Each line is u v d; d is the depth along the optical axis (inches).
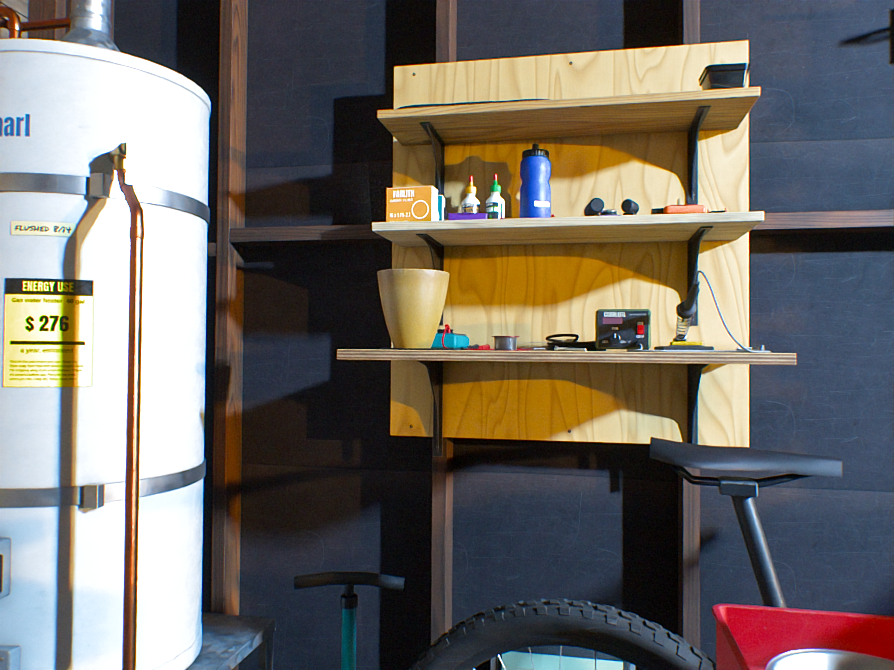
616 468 69.24
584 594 69.56
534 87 67.46
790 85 66.90
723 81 56.49
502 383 67.40
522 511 70.96
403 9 74.69
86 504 50.38
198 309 59.78
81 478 50.93
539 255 66.99
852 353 65.28
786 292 66.54
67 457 50.57
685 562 64.44
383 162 74.73
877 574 64.43
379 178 74.77
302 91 76.75
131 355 46.78
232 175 74.89
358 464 74.49
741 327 63.25
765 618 25.85
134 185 53.22
